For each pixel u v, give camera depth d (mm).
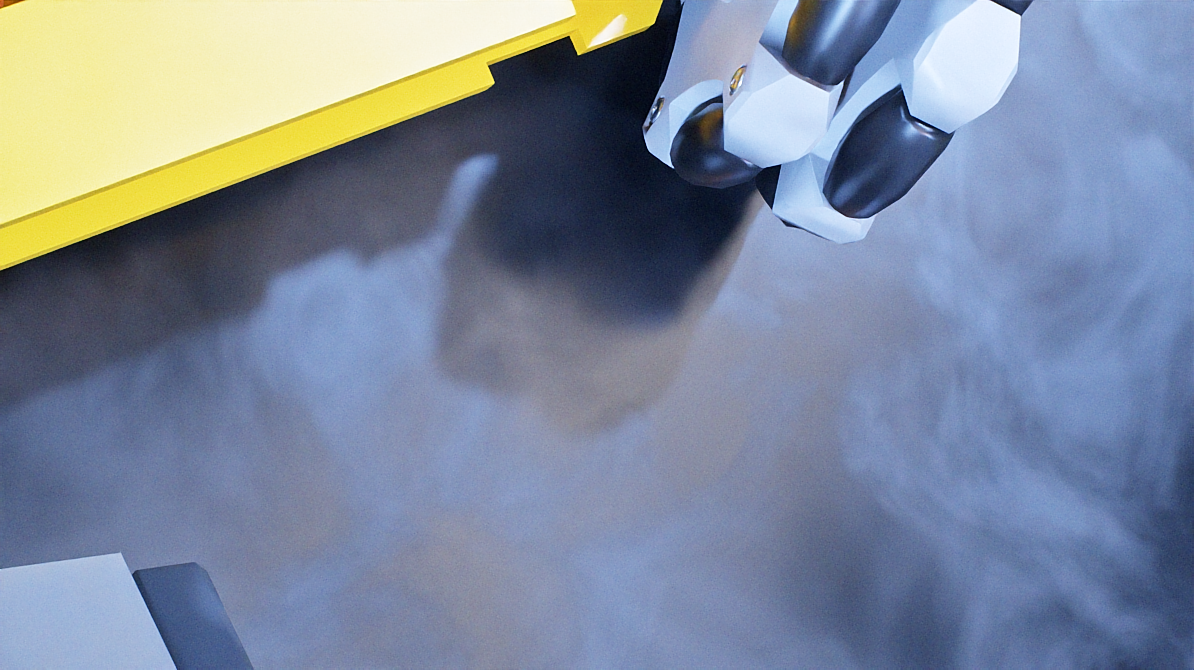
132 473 293
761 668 316
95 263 295
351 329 305
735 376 320
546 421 311
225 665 60
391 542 302
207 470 296
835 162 286
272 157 284
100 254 296
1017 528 331
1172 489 339
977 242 335
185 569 63
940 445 329
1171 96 349
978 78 273
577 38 300
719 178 290
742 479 319
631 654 310
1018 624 328
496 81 316
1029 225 338
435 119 312
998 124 339
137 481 293
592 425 313
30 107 248
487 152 314
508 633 305
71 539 290
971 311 333
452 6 264
